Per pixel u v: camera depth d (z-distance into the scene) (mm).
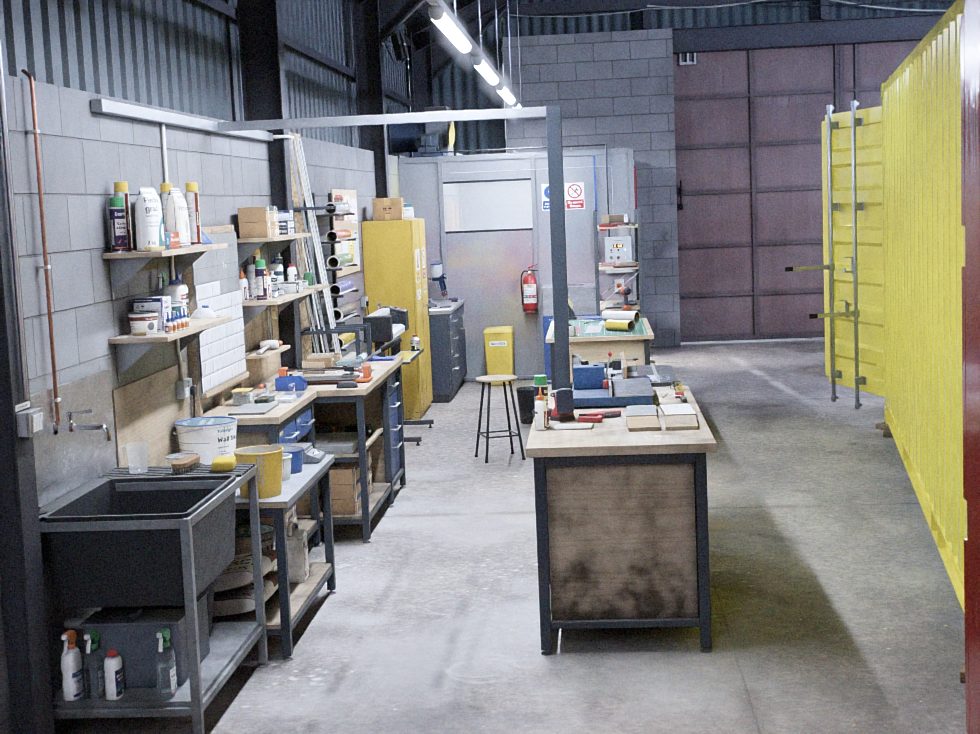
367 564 7935
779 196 18487
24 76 5975
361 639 6567
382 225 12986
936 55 6933
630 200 15475
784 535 8195
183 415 7243
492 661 6173
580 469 6168
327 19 12919
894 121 9870
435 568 7784
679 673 5919
